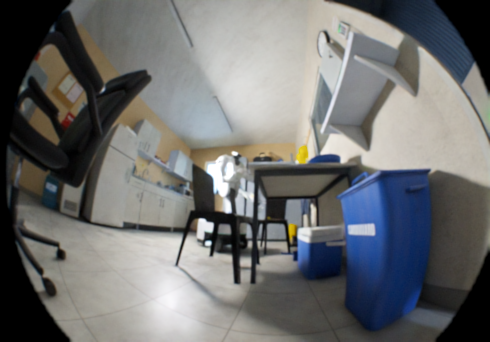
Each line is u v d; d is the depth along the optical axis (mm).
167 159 3330
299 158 2609
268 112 2870
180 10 838
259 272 871
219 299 452
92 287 150
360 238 333
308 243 766
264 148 4016
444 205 138
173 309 295
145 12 654
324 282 590
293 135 3600
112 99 376
